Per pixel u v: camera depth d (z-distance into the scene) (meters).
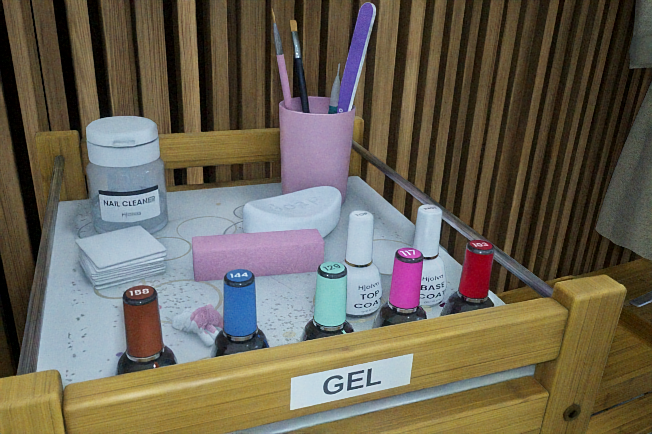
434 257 0.387
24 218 0.596
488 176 0.868
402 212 0.815
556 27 0.825
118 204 0.457
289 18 0.640
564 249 1.019
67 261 0.435
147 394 0.233
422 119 0.769
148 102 0.607
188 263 0.440
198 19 0.626
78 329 0.358
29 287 0.624
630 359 0.805
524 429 0.328
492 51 0.777
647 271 1.060
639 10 0.710
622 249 1.095
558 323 0.302
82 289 0.400
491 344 0.291
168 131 0.628
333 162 0.522
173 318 0.365
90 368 0.326
